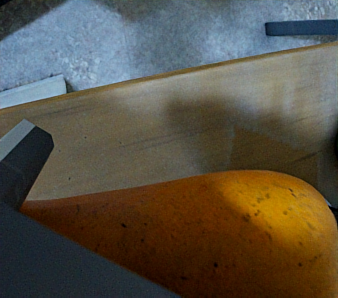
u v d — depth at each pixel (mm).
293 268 89
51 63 1014
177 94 276
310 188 103
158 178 279
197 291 89
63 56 1024
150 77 278
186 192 101
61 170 251
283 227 91
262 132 310
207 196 98
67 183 254
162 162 279
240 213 93
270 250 89
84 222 102
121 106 261
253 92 301
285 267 88
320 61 324
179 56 1155
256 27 1246
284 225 91
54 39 1008
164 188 106
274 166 320
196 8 1154
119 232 97
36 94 962
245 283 88
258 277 88
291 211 93
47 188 249
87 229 100
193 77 279
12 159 83
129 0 1071
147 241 94
